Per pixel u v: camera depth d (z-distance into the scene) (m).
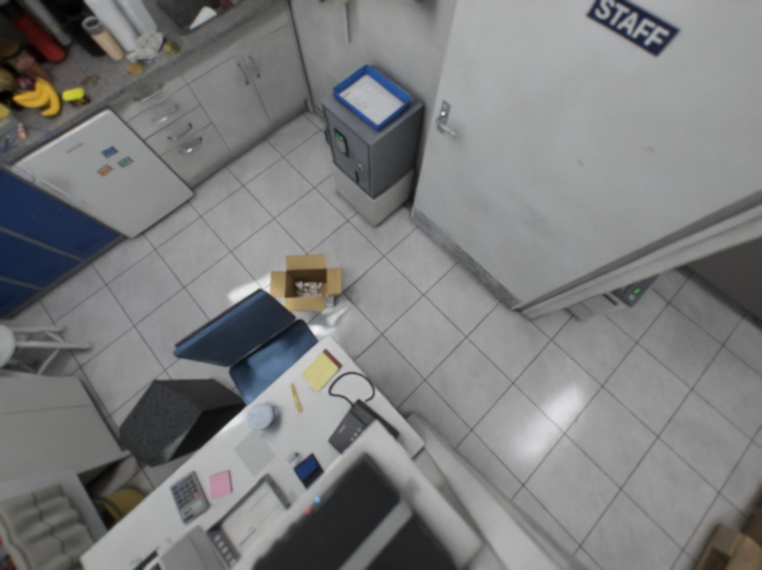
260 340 1.528
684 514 1.754
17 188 1.628
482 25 0.975
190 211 2.384
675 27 0.666
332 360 1.308
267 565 0.478
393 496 0.506
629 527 1.737
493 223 1.617
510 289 1.938
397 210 2.374
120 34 1.592
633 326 2.087
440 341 2.065
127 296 2.177
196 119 2.013
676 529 1.733
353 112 1.567
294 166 2.506
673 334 2.068
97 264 2.254
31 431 1.481
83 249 2.124
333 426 1.237
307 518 0.497
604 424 1.902
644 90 0.780
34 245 1.886
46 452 1.468
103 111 1.612
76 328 2.109
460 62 1.123
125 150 1.810
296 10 1.902
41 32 1.528
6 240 1.762
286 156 2.537
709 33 0.637
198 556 1.033
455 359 2.028
